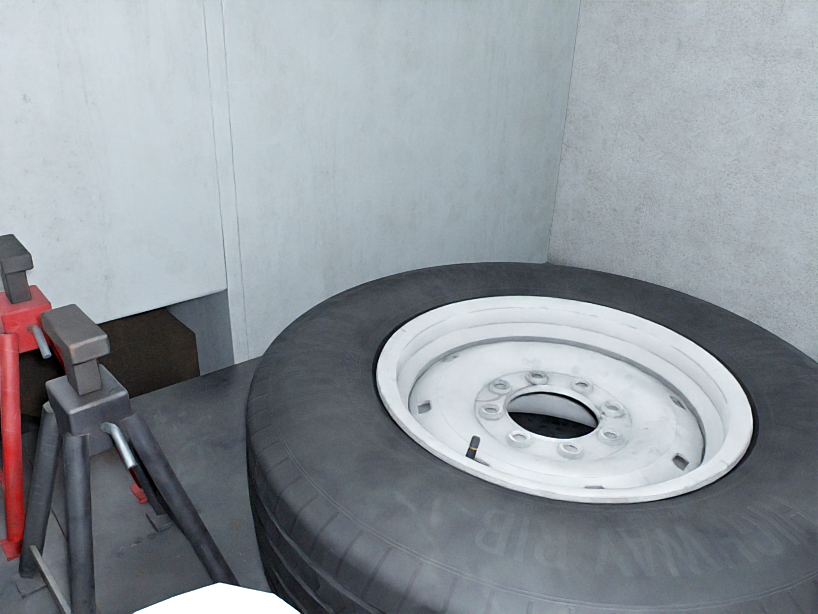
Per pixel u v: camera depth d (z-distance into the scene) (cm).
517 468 74.5
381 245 141.5
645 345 98.5
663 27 139.7
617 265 164.5
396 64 127.2
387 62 125.7
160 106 102.0
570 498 64.6
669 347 95.0
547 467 74.3
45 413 67.2
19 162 92.2
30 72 89.0
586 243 170.2
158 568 83.1
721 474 68.5
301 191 124.0
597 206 164.7
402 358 91.1
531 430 112.4
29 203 94.9
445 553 56.5
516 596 53.5
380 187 135.6
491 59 142.3
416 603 54.8
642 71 146.1
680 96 140.8
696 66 136.4
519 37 145.2
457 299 104.2
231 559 85.0
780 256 133.0
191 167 108.7
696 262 147.8
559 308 104.2
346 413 73.7
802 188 126.4
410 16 125.2
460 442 78.8
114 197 102.5
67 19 89.5
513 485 65.9
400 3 122.8
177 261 113.1
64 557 83.9
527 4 143.2
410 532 58.4
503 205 162.1
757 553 56.7
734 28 128.5
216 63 105.1
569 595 53.1
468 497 62.3
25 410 124.3
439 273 109.6
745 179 134.6
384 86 127.3
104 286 106.5
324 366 82.2
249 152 114.4
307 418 72.5
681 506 62.9
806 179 125.4
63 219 98.8
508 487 66.1
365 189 133.4
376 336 91.9
